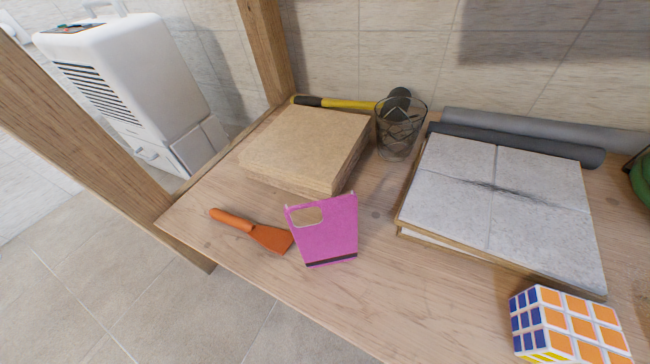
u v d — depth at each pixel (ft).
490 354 0.759
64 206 2.734
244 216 1.287
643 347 0.724
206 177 1.560
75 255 2.220
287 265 1.059
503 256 0.864
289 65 2.106
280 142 1.425
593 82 1.357
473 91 1.685
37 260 2.237
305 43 2.037
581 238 0.864
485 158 1.202
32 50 2.267
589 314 0.653
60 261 2.193
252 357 1.483
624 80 1.293
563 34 1.278
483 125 1.454
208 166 1.722
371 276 0.977
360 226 1.150
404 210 1.047
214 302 1.750
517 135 1.302
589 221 0.905
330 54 2.000
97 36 1.600
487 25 1.398
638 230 0.967
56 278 2.072
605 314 0.648
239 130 3.406
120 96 1.849
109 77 1.729
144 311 1.771
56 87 0.871
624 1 1.109
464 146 1.283
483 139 1.353
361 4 1.628
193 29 2.543
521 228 0.920
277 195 1.364
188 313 1.719
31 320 1.835
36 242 2.398
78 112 0.943
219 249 1.162
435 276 0.945
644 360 0.704
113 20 1.821
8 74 0.768
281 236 1.137
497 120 1.413
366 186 1.324
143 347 1.602
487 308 0.847
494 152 1.224
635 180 1.057
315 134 1.436
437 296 0.894
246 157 1.365
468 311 0.848
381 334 0.834
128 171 1.163
